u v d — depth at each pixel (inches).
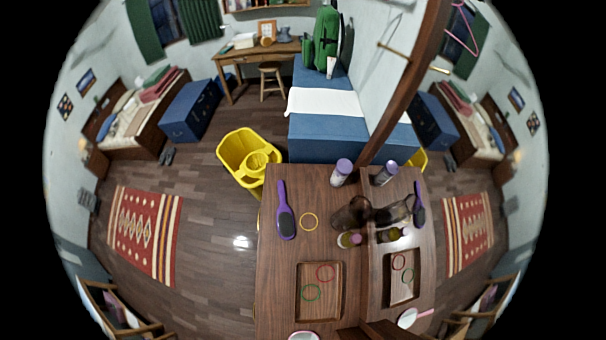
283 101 76.88
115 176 54.68
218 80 78.53
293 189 24.41
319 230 21.32
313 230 21.33
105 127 46.91
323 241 20.52
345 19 27.70
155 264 36.64
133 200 48.72
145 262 35.87
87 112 31.56
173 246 41.77
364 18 18.29
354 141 22.24
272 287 17.23
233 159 50.96
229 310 32.99
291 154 25.91
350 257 19.20
